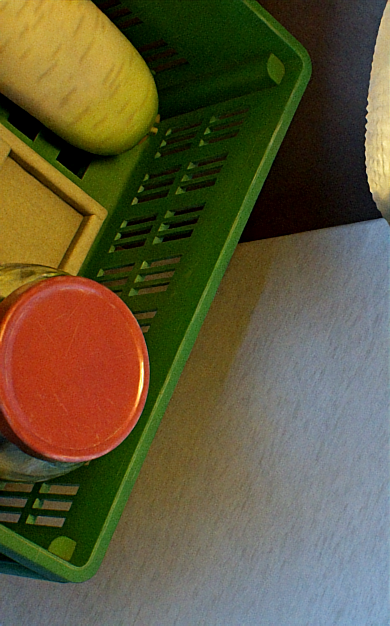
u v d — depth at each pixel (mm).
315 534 845
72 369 679
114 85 873
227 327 1057
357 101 1020
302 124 1074
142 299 852
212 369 1036
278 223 1232
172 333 804
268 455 925
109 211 955
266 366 991
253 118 895
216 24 888
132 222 1334
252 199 846
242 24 879
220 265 821
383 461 844
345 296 978
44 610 992
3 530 688
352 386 910
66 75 850
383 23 67
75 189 915
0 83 850
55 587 1001
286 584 834
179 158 934
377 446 857
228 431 973
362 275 979
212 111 943
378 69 65
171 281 841
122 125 892
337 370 932
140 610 915
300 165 1130
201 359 1055
